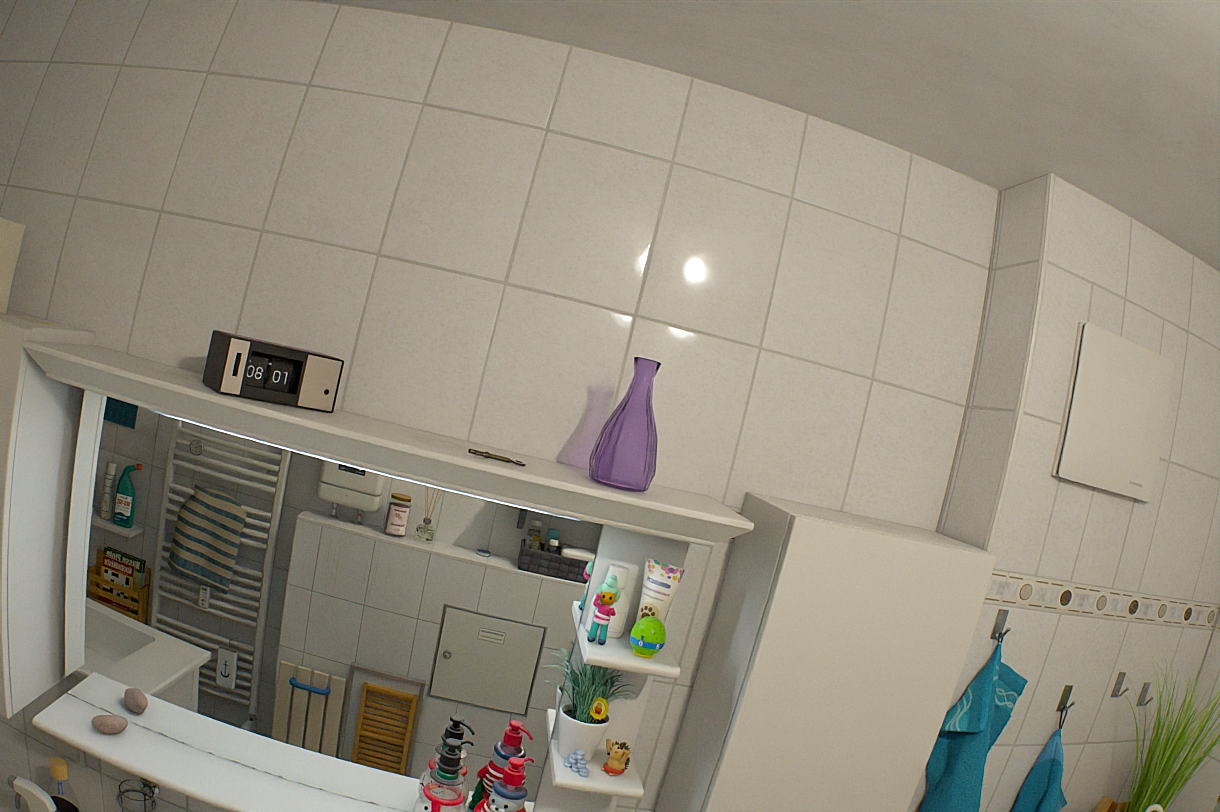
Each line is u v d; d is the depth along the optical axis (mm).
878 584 1019
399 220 1146
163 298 1103
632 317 1194
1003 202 1250
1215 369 1170
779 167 1212
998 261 1242
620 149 1182
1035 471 1116
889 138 1213
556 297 1180
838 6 843
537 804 1135
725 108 1198
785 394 1227
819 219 1224
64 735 911
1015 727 1137
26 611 947
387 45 1130
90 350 987
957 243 1256
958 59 870
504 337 1173
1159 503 1158
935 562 1028
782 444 1230
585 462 1195
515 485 959
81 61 1054
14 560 905
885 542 1017
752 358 1219
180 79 1086
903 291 1246
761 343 1220
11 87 1032
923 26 821
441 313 1160
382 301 1149
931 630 1033
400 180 1144
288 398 999
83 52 1053
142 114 1080
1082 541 1136
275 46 1106
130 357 1055
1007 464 1109
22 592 933
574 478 1022
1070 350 1117
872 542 1015
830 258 1228
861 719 1026
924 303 1251
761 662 1003
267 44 1104
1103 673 1159
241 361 939
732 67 1116
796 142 1214
